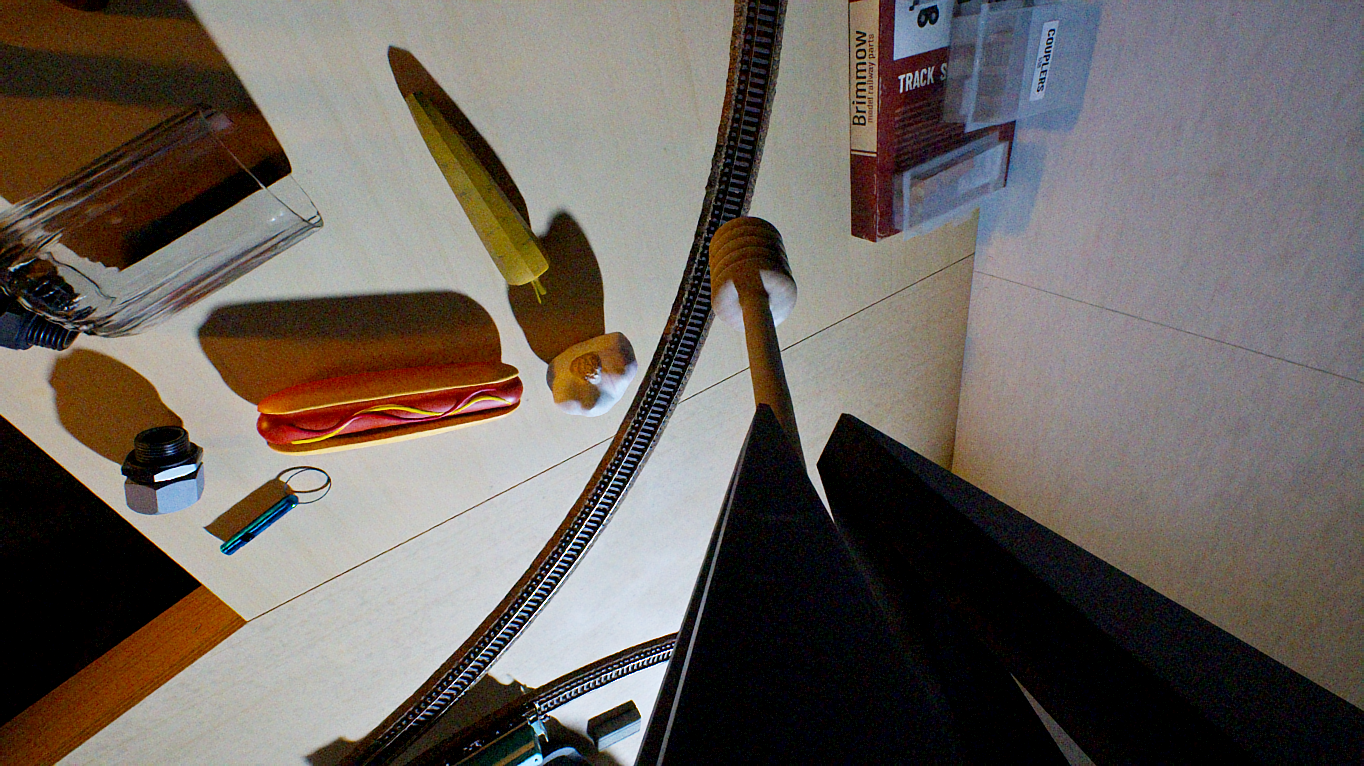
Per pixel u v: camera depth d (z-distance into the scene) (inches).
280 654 14.89
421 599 16.51
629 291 15.86
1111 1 16.09
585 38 12.56
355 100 10.89
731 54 14.47
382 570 15.44
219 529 12.82
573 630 20.57
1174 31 15.14
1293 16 13.15
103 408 10.83
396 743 18.10
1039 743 2.10
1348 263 14.06
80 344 10.27
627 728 24.06
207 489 12.35
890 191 17.98
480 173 11.84
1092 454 22.99
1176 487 20.44
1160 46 15.54
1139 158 17.11
